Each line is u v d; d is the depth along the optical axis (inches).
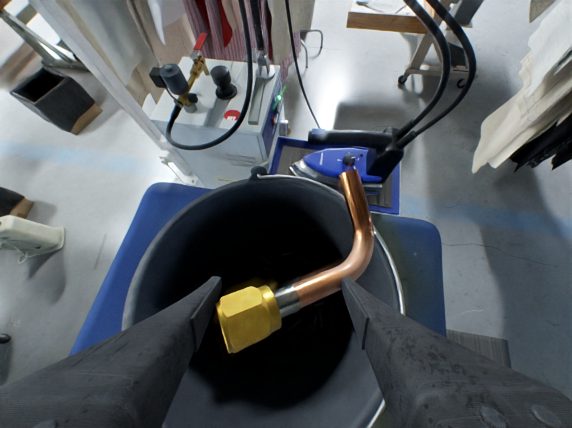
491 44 83.97
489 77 77.69
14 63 86.68
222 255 16.01
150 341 2.59
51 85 69.54
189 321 3.09
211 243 14.00
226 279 18.23
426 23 12.62
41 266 57.04
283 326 18.06
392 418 2.52
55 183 66.09
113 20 37.46
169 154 55.18
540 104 38.32
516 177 63.09
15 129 74.23
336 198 10.80
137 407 1.99
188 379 10.52
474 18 89.97
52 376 2.09
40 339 50.84
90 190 64.92
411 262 19.95
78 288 54.80
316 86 78.14
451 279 53.44
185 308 3.28
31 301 53.94
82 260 57.35
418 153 66.85
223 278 17.67
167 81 19.27
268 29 35.41
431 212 59.84
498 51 82.46
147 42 39.10
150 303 10.21
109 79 38.06
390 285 9.41
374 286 11.17
